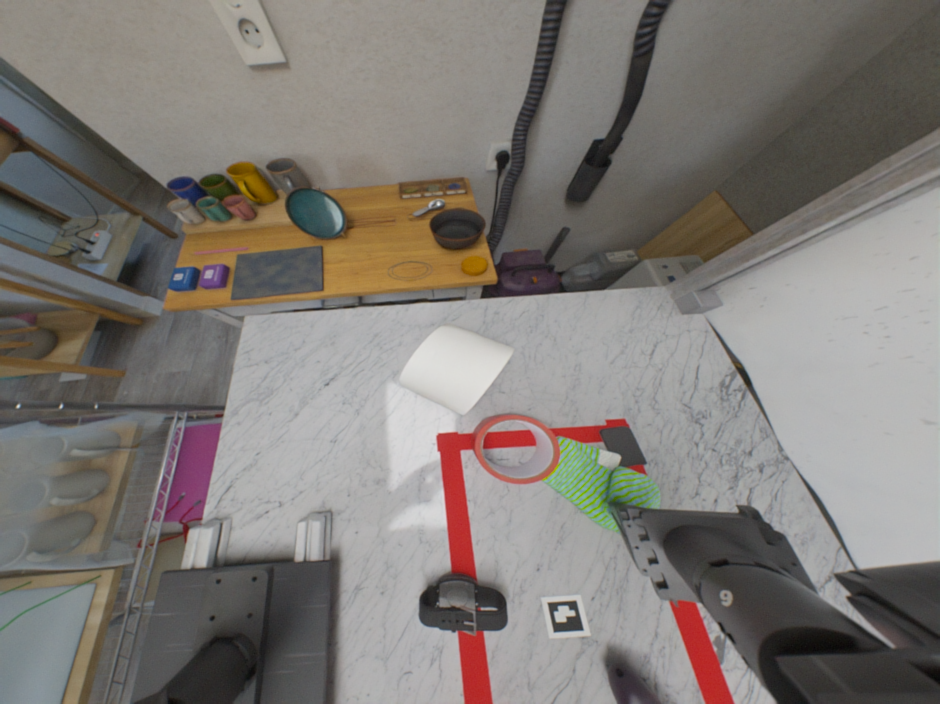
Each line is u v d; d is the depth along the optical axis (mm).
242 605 260
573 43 518
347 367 404
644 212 1018
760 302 346
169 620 265
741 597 125
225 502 336
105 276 1362
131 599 555
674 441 347
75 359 1197
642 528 207
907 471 249
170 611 267
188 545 294
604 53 537
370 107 595
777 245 293
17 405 442
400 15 462
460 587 284
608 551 304
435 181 763
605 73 570
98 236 1422
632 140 726
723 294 388
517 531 314
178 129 605
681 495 323
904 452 249
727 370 382
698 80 598
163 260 1675
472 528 317
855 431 279
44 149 1173
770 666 104
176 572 280
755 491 322
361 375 398
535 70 509
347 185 788
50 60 479
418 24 474
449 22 475
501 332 418
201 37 467
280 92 554
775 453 338
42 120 1527
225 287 645
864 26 531
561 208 959
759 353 361
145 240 1750
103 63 489
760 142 766
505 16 474
